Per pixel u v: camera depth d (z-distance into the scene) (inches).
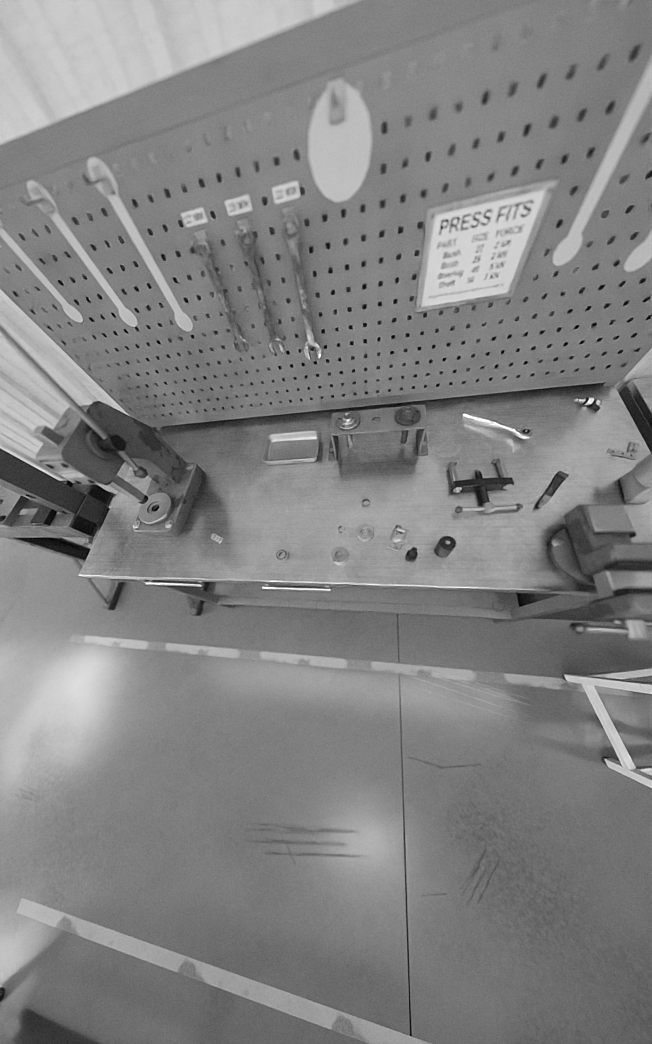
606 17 12.92
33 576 80.83
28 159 18.21
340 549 26.89
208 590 68.04
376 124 16.01
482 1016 34.81
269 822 46.85
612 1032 32.68
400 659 53.69
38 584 79.15
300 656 57.35
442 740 47.21
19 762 58.84
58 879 48.92
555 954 35.78
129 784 53.20
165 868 46.81
